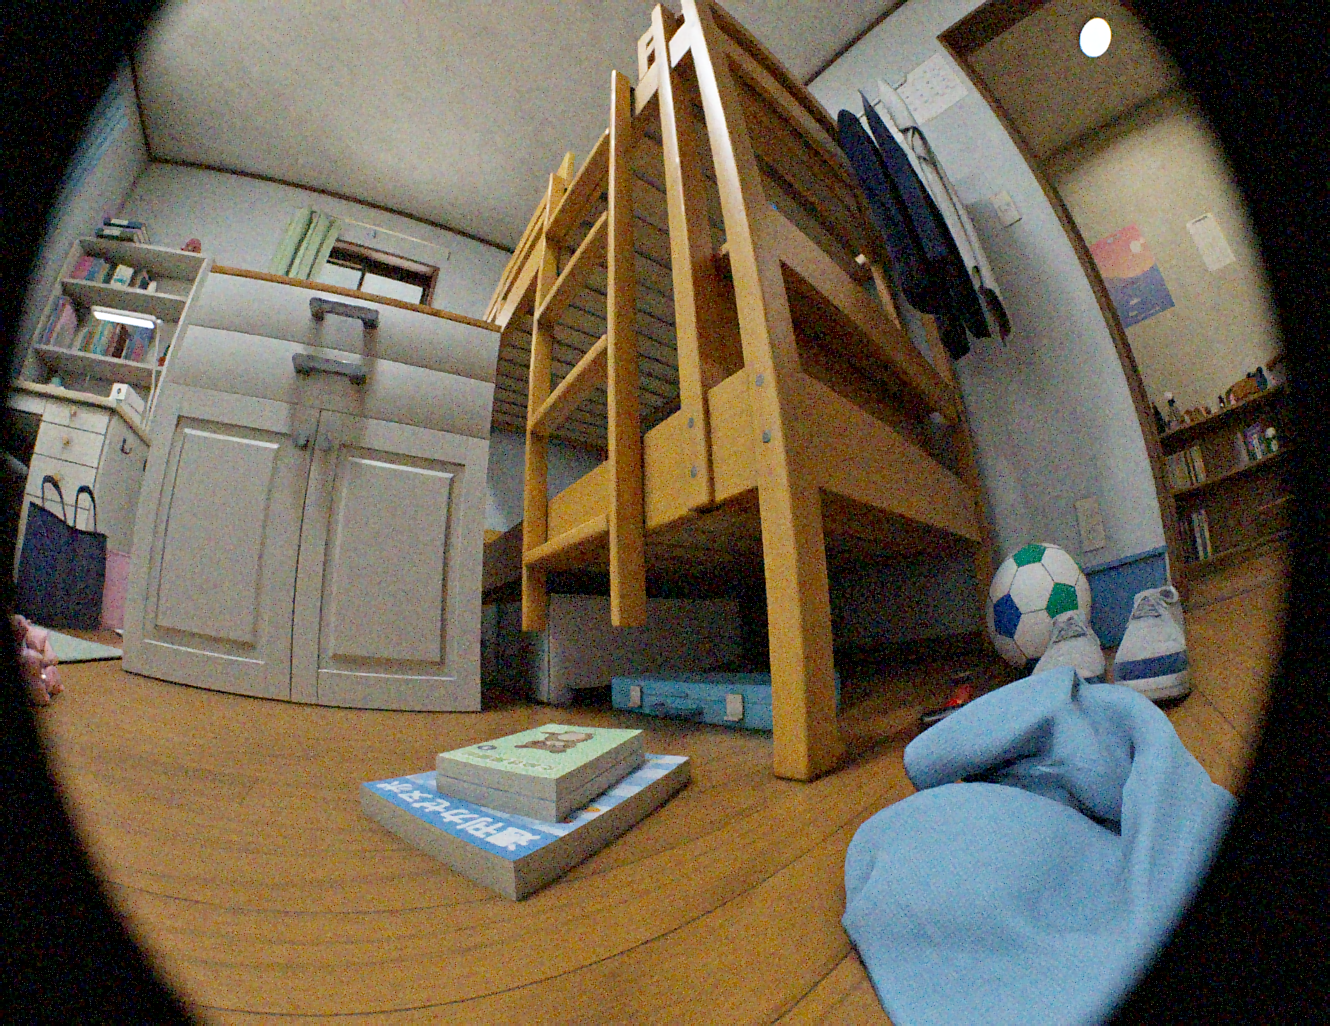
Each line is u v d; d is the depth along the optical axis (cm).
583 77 174.2
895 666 113.5
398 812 24.1
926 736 19.1
